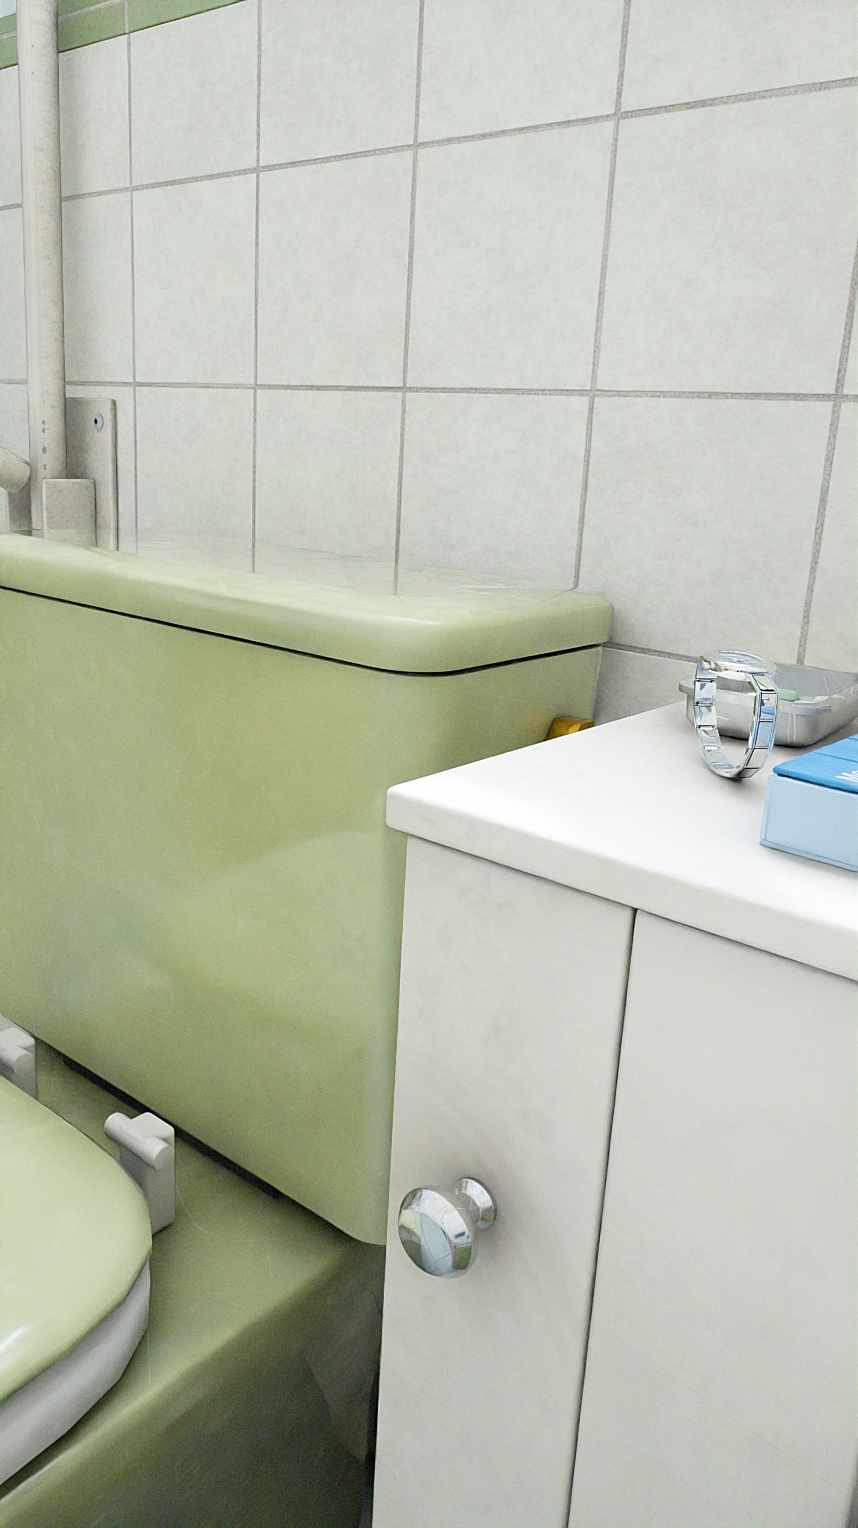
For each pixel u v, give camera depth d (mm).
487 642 587
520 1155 417
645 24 637
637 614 705
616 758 473
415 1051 442
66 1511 556
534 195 699
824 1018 331
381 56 753
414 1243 414
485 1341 446
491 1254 435
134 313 956
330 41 777
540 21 677
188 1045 750
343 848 617
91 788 763
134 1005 782
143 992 772
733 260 629
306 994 662
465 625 572
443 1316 459
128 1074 805
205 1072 744
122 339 972
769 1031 343
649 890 353
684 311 652
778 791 369
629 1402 404
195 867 706
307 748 619
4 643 797
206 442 928
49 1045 873
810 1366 355
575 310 695
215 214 876
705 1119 363
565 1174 405
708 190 631
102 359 994
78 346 1012
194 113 871
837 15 574
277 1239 702
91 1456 558
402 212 764
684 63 627
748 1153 356
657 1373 394
